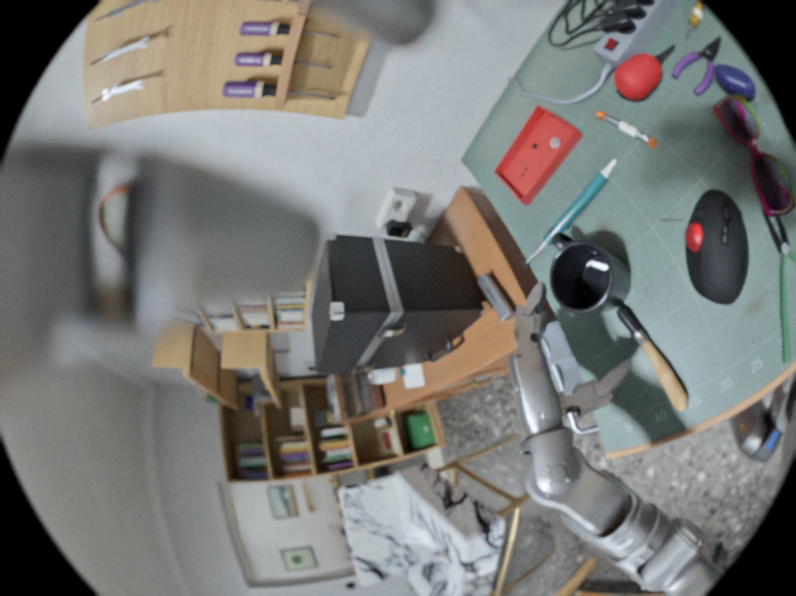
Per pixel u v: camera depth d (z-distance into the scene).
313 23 0.219
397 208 0.650
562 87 0.273
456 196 0.650
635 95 0.153
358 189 0.592
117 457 0.744
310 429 1.963
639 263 0.224
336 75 0.316
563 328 0.335
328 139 0.453
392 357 0.659
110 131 0.193
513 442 1.386
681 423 0.149
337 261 0.453
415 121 0.459
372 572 0.855
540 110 0.316
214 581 0.765
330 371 0.645
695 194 0.137
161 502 0.990
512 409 1.428
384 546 0.920
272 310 0.888
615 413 0.242
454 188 0.656
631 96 0.160
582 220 0.298
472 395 1.790
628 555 0.070
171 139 0.306
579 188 0.295
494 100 0.429
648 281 0.214
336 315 0.395
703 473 0.316
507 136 0.409
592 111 0.236
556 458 0.152
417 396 0.853
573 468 0.141
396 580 1.375
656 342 0.201
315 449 1.883
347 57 0.291
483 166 0.481
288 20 0.200
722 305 0.118
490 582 0.564
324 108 0.368
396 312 0.438
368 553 0.876
